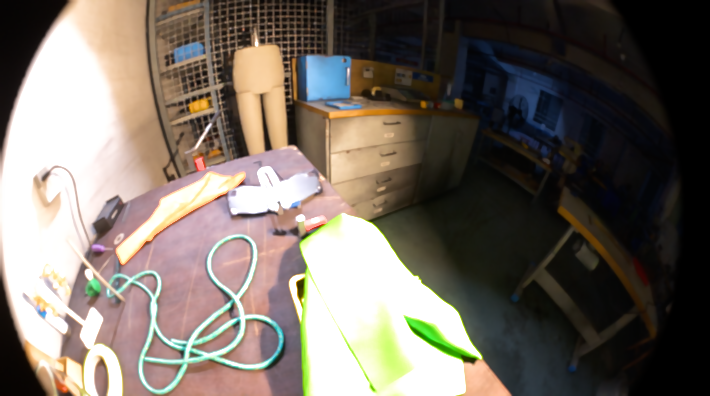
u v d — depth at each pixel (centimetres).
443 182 171.1
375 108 93.5
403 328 16.1
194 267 24.7
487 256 128.5
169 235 29.4
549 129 580.6
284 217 34.3
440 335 17.0
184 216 33.8
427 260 129.0
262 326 19.5
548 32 94.4
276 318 20.5
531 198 200.6
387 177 129.3
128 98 46.2
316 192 38.8
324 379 13.5
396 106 105.1
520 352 66.6
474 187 209.9
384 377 13.8
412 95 125.7
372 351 15.6
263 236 30.6
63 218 13.7
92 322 10.6
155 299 18.5
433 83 162.2
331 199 38.5
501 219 163.6
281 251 28.4
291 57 297.4
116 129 40.6
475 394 12.0
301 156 54.4
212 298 21.4
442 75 462.5
